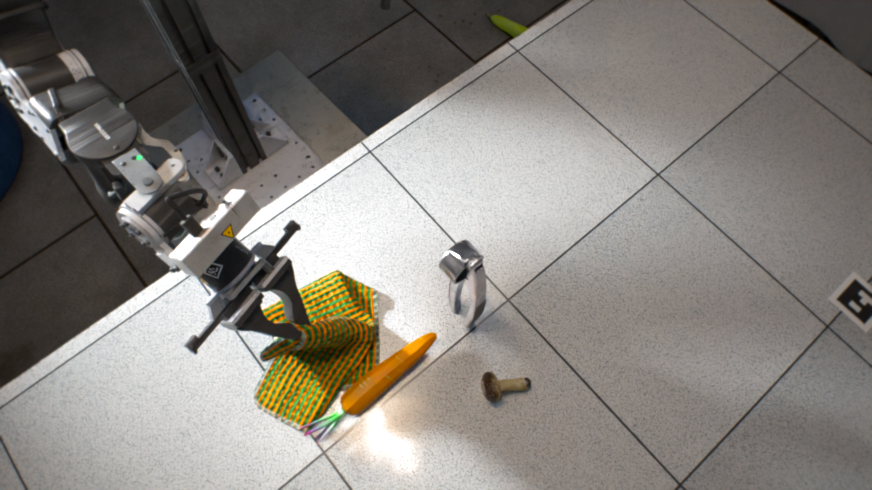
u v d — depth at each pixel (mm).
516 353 741
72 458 687
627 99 900
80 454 689
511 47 940
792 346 745
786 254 797
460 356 739
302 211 820
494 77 916
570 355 740
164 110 1874
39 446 693
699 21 965
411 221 815
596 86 910
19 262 1661
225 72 987
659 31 956
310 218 816
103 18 2033
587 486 678
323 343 679
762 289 776
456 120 883
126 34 2003
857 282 780
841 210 824
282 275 642
